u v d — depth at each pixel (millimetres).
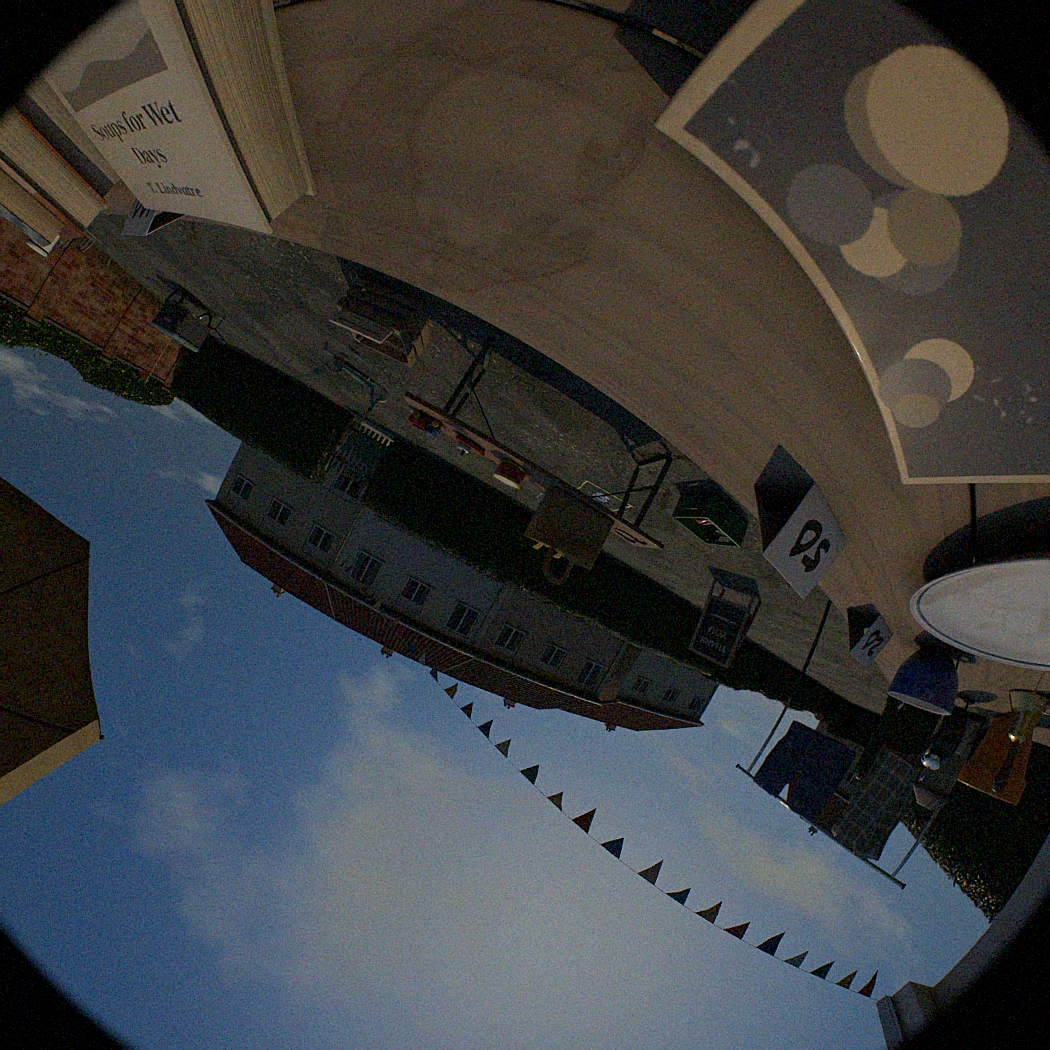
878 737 2048
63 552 597
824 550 136
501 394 1809
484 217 84
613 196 59
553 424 1857
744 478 157
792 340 69
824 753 942
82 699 331
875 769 617
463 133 50
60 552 577
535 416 1876
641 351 118
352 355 2282
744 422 119
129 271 1681
